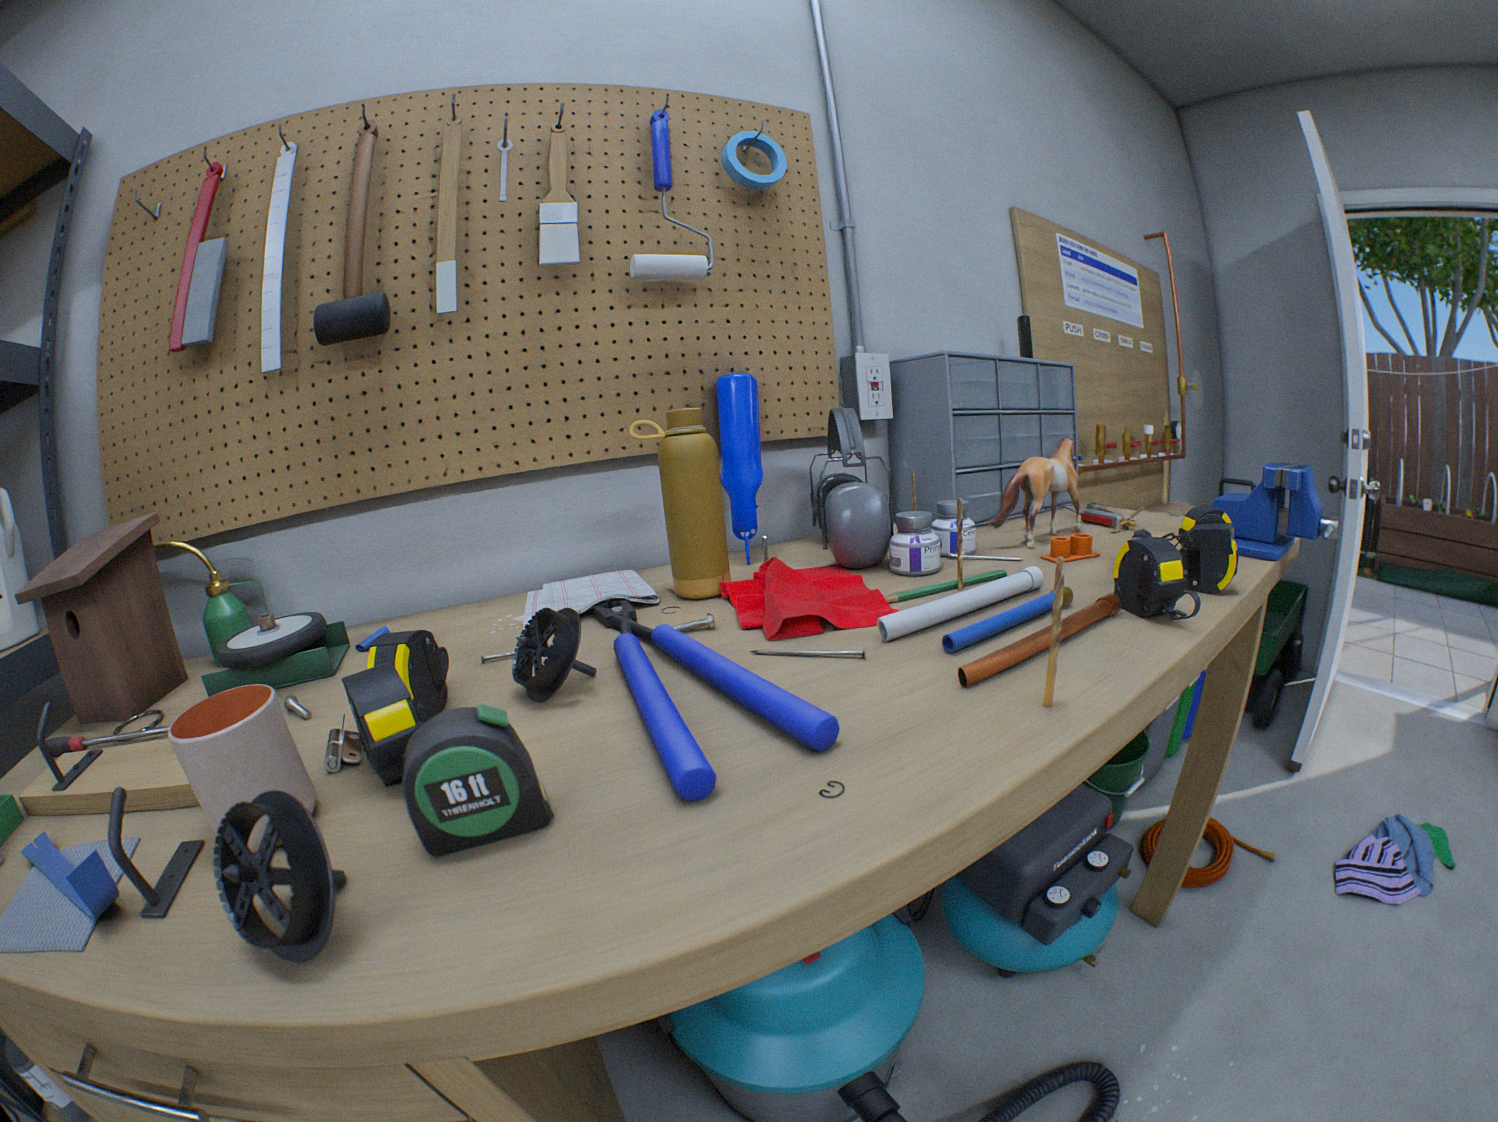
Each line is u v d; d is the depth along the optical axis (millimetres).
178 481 419
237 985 96
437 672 369
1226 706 719
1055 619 305
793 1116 495
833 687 383
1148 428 1308
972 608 488
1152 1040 565
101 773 162
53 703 288
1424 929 377
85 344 285
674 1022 527
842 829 235
